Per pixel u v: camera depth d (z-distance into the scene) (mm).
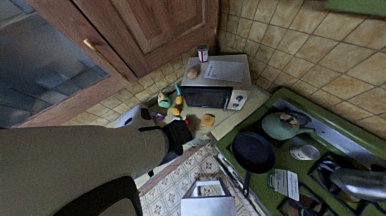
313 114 573
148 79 819
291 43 537
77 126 98
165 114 930
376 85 401
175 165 1200
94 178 84
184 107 932
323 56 472
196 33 453
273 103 751
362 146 480
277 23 537
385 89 391
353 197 511
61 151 73
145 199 1366
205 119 814
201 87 657
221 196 697
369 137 468
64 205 67
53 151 70
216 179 1337
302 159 598
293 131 578
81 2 234
